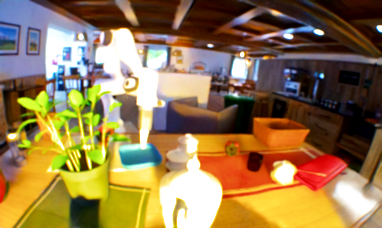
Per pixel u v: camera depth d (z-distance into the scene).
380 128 1.212
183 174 0.307
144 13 4.628
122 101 4.925
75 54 5.590
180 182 0.293
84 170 0.362
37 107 0.242
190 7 3.598
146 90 0.742
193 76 2.674
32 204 0.315
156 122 2.752
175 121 2.016
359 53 3.613
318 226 0.374
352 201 0.455
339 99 2.155
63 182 0.447
